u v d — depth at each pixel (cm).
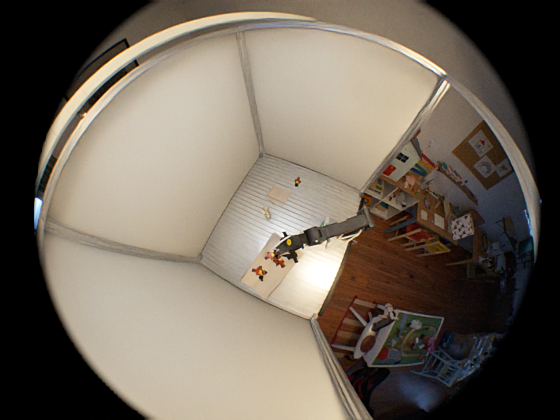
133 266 31.9
